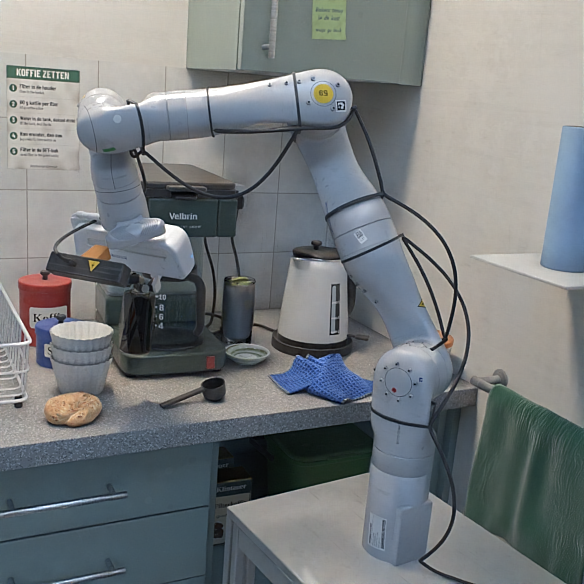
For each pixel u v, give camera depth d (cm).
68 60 166.1
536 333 144.6
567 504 129.1
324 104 112.1
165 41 174.8
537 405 136.6
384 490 116.1
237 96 111.7
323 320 167.8
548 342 142.0
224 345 172.9
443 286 168.2
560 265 120.2
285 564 115.8
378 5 160.4
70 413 126.9
